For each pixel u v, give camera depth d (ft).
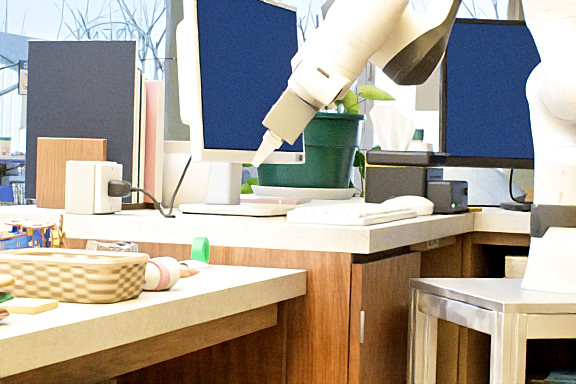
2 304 5.097
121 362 5.578
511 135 10.597
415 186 9.457
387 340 7.867
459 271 10.014
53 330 4.741
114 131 8.572
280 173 11.836
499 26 10.632
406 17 6.427
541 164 7.458
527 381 10.231
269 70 8.869
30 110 8.788
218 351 7.473
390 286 7.886
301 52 6.257
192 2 7.792
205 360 7.498
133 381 7.634
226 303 6.273
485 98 10.586
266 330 7.385
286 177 11.818
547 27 7.338
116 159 8.570
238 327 6.820
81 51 8.647
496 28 10.628
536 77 7.584
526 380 10.276
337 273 7.345
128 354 5.637
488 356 10.869
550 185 7.406
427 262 10.087
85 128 8.646
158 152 8.853
